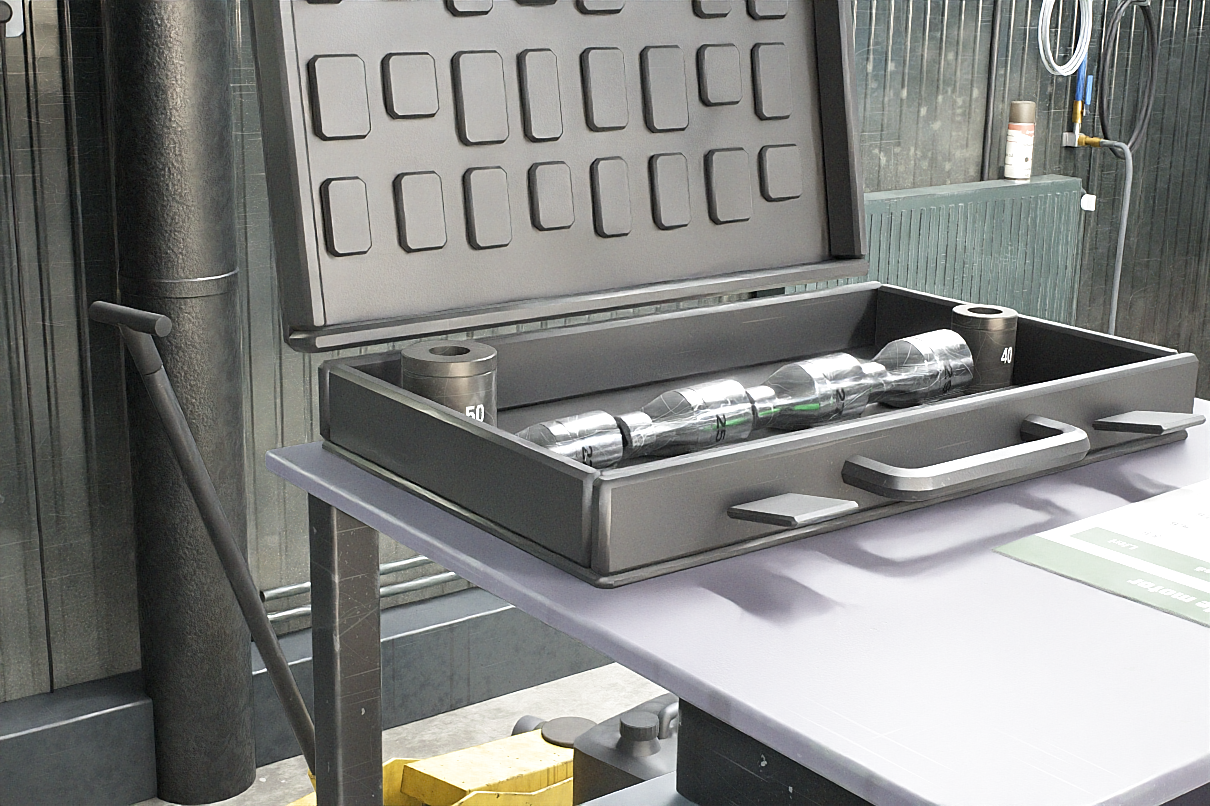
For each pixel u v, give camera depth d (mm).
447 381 877
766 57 1145
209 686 3103
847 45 1158
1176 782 593
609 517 735
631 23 1084
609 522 736
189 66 2822
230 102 2929
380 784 987
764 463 785
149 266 2896
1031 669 673
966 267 4242
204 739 3125
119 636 3212
